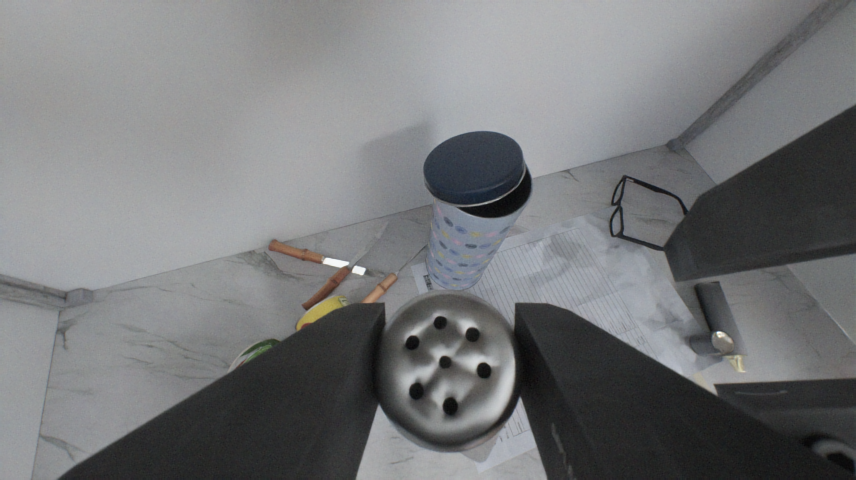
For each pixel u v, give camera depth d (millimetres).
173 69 242
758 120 545
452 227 320
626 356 68
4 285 366
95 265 409
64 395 396
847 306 501
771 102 523
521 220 563
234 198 386
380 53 285
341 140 361
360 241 522
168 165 314
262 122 307
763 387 66
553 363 65
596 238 557
